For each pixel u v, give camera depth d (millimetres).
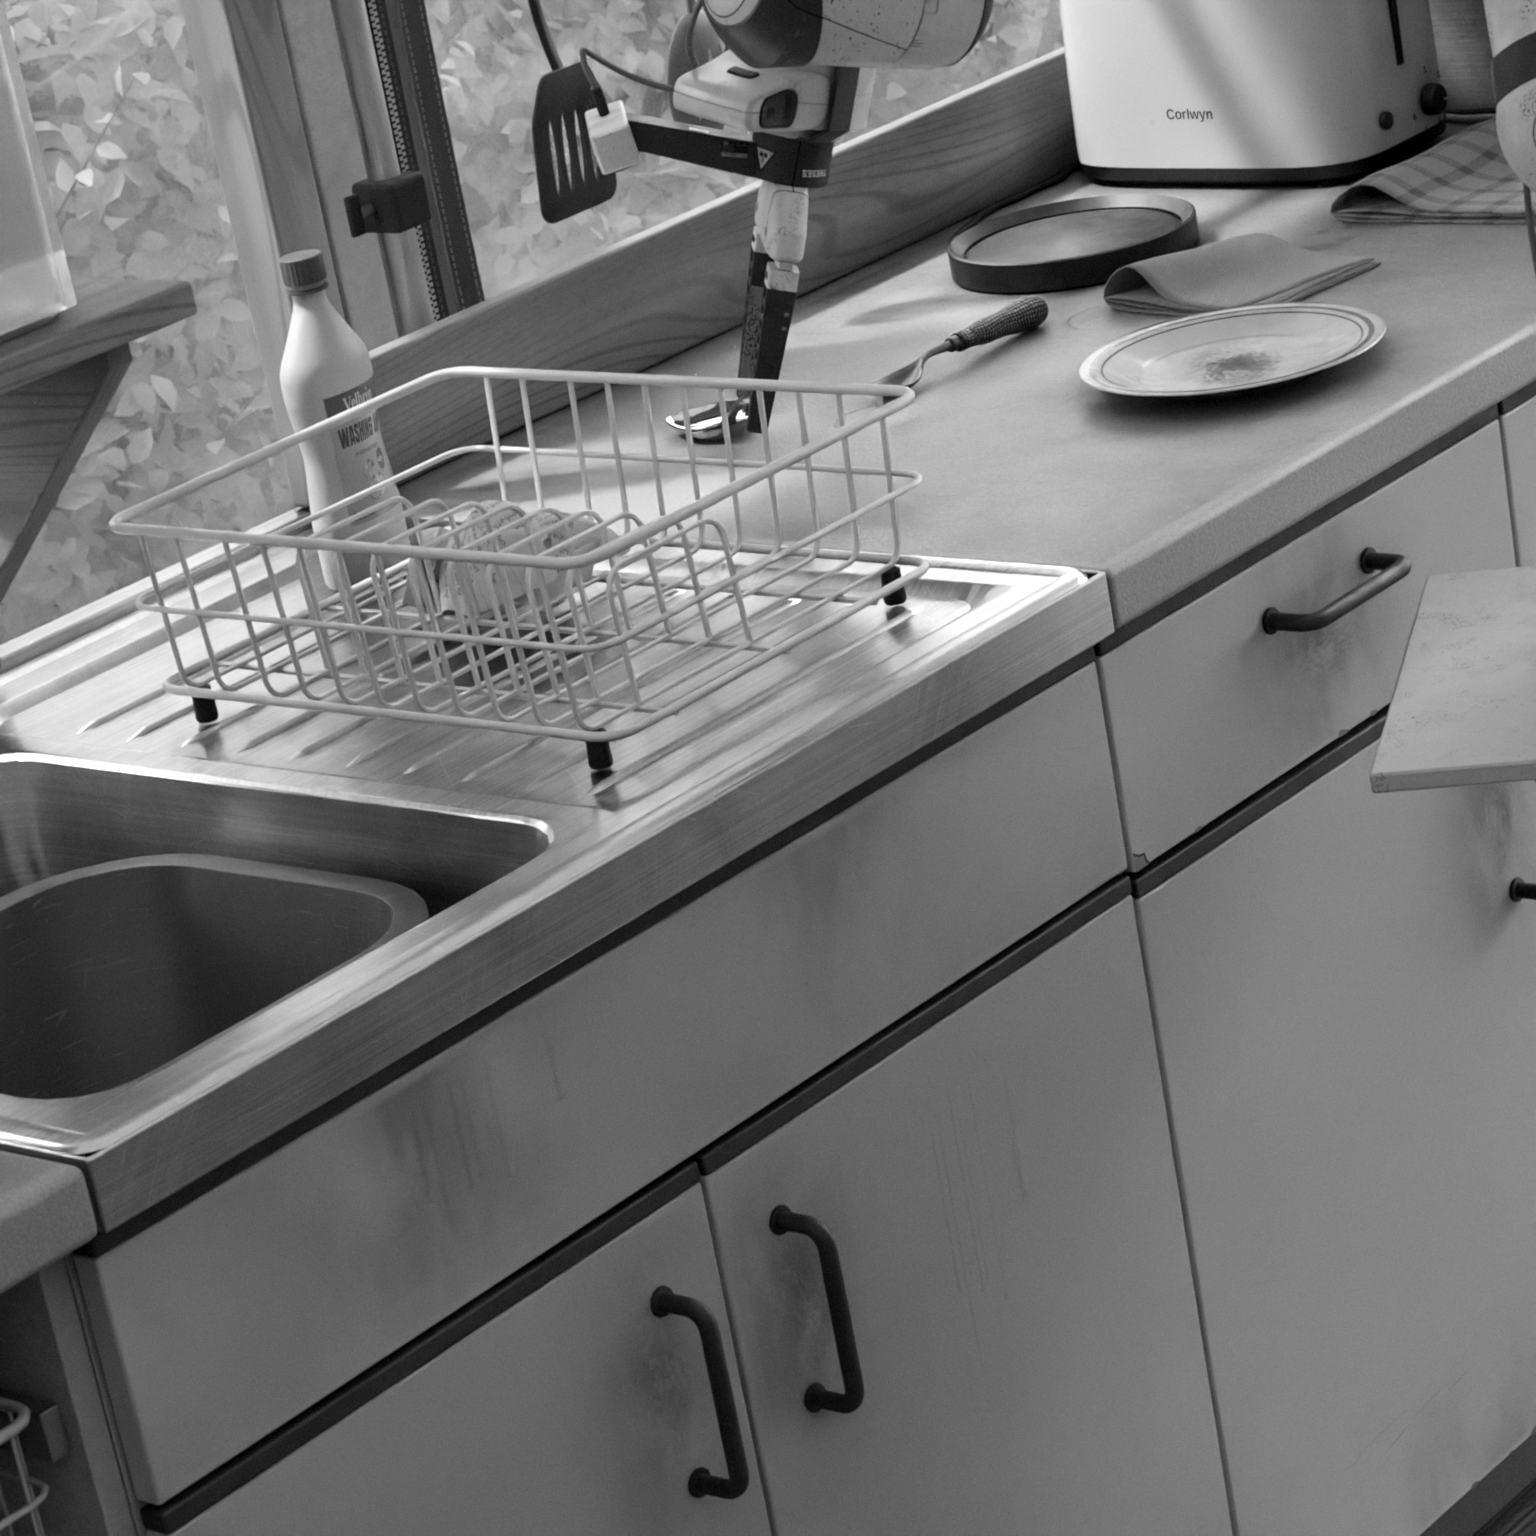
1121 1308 2744
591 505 2780
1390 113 3372
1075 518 2723
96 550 5882
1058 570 2622
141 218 6067
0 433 2635
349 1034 2191
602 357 3183
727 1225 2451
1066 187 3520
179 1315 2149
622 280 3189
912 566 2682
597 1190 2366
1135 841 2698
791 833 2452
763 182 2887
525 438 3107
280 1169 2188
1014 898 2613
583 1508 2388
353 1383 2250
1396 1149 2963
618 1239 2384
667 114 6449
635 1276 2398
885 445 2613
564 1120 2340
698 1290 2438
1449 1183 3019
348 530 2831
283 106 2890
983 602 2597
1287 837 2821
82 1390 2133
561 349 3150
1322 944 2866
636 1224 2394
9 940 2514
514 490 2991
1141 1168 2743
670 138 2835
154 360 5826
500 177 6274
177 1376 2152
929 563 2678
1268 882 2811
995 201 3500
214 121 2891
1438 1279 3023
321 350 2796
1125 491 2756
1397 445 2834
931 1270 2595
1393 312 3027
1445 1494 3063
